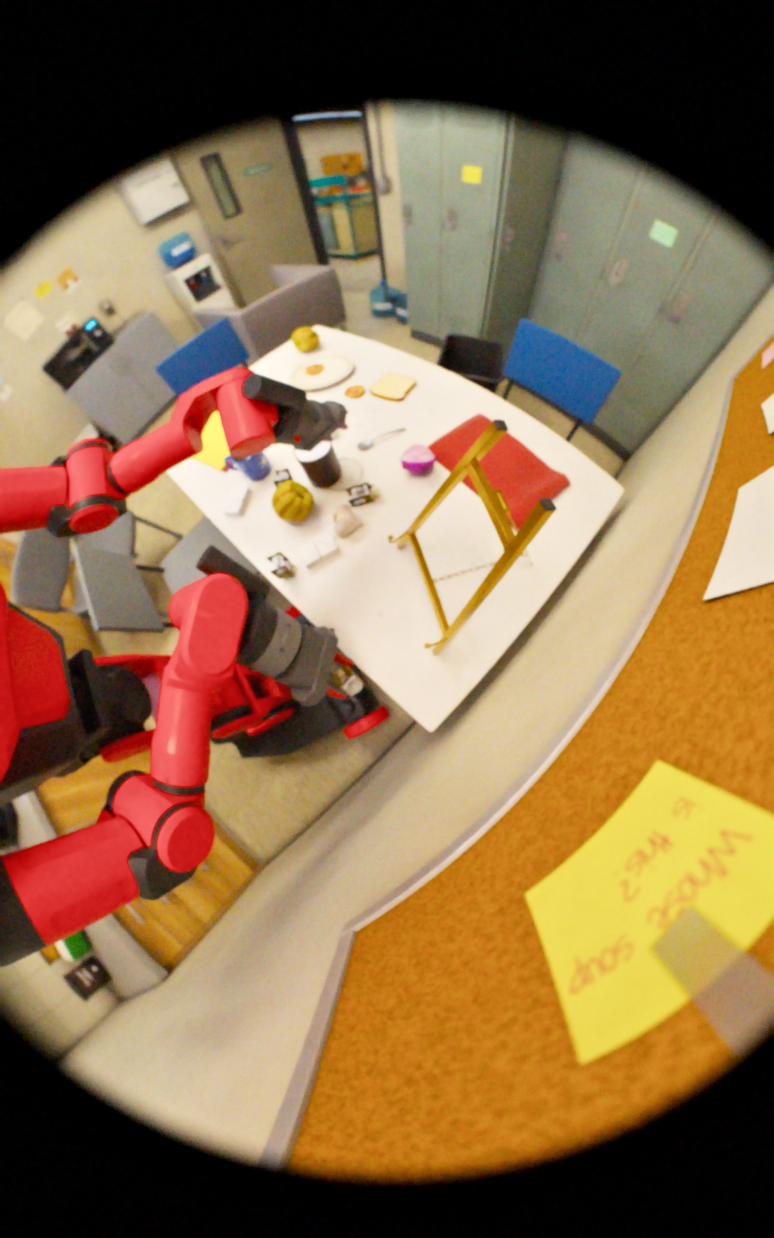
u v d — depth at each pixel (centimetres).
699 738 9.1
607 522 73.5
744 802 5.1
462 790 32.1
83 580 59.4
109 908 13.5
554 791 16.6
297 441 40.7
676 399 80.1
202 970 33.2
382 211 77.7
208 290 109.9
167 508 155.8
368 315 169.3
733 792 5.9
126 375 117.0
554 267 61.5
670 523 29.6
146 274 72.0
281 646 36.5
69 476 23.8
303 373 72.4
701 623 13.5
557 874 10.6
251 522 67.0
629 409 106.6
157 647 144.7
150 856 19.0
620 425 119.3
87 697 29.6
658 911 5.2
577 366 64.2
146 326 97.4
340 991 12.0
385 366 71.1
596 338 84.6
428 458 60.7
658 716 12.8
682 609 16.4
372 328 165.7
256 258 110.1
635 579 31.0
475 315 115.4
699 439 33.4
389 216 81.2
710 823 5.9
